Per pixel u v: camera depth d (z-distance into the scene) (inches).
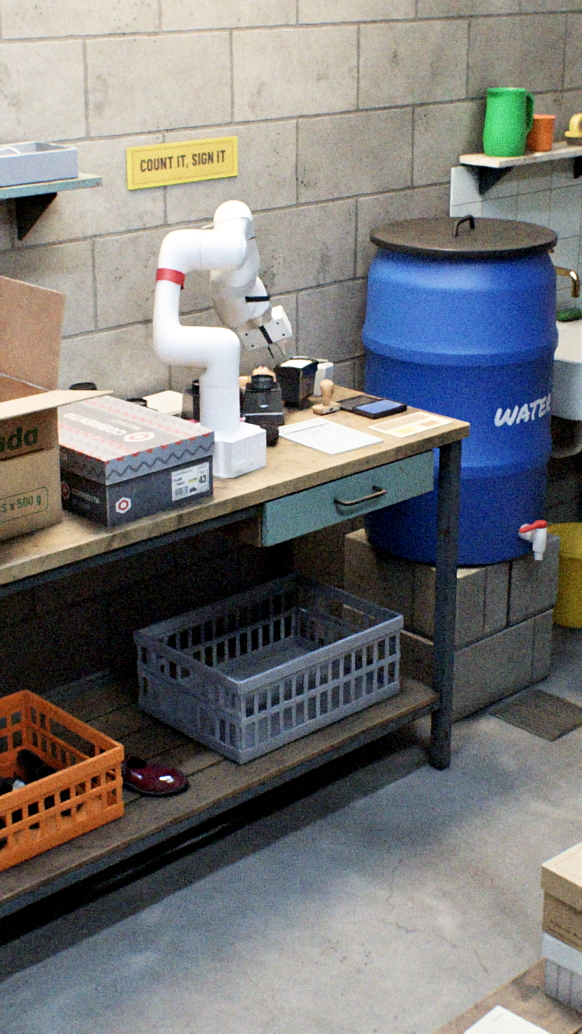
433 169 161.47
